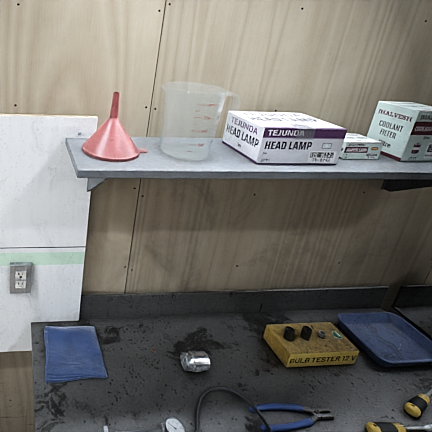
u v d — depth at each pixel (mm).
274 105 1078
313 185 1183
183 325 1222
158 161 868
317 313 1304
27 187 1043
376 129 1014
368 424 922
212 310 1273
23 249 1109
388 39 1046
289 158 887
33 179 1037
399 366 1108
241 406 971
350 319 1258
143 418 929
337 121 1116
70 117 988
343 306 1327
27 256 1118
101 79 1003
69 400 963
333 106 1098
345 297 1313
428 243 1311
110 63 991
